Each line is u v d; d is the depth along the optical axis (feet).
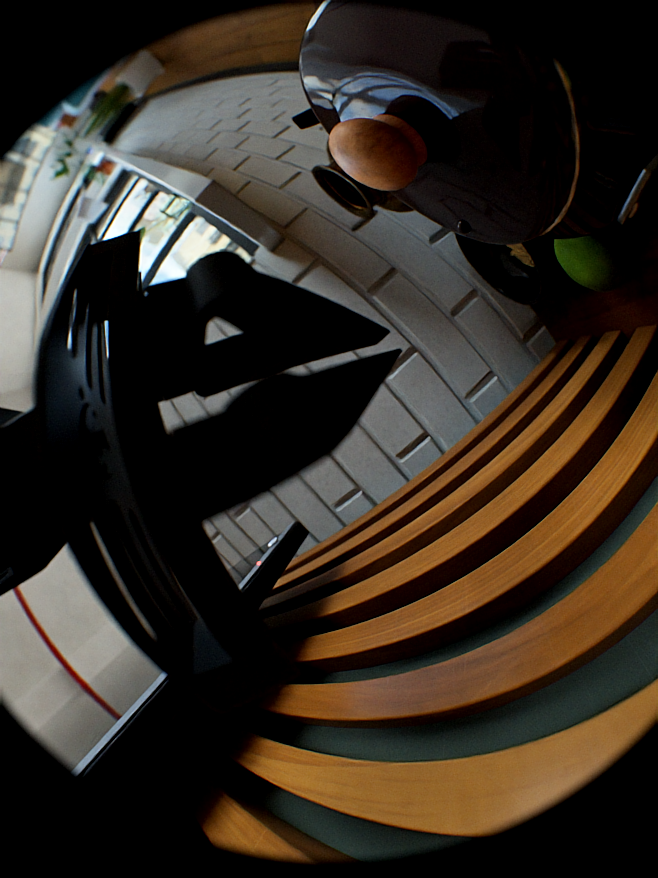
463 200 0.226
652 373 0.247
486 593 0.332
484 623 0.322
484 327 1.083
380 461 1.376
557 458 0.432
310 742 0.230
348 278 1.229
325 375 0.214
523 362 1.058
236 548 1.833
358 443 1.387
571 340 0.737
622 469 0.223
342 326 0.270
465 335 1.143
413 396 1.260
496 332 1.069
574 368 0.625
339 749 0.193
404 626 0.408
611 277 0.230
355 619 0.631
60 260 2.481
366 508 1.453
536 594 0.284
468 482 0.733
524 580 0.288
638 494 0.192
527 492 0.456
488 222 0.238
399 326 1.225
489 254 0.756
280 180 1.114
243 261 0.181
